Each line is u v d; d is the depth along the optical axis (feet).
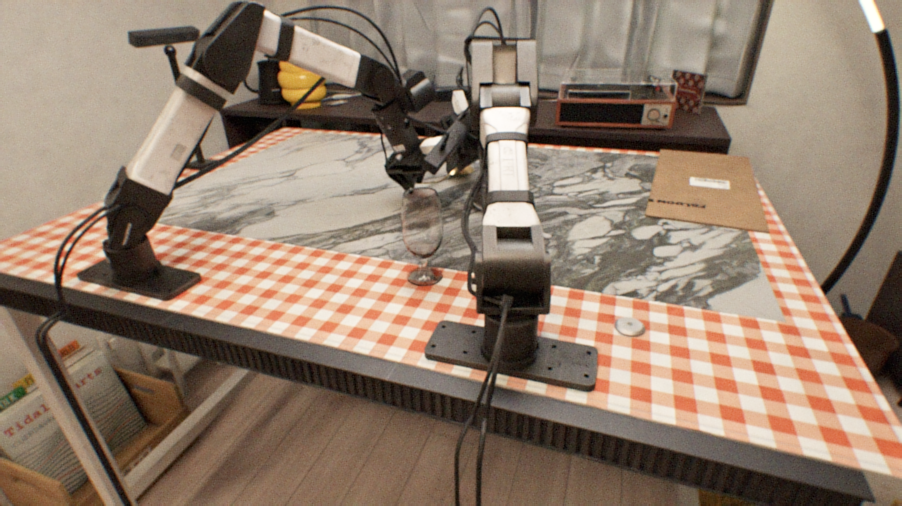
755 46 5.357
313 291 2.378
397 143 3.026
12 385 4.418
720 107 5.681
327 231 2.971
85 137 4.825
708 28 5.251
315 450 5.052
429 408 1.829
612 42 5.721
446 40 6.401
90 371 4.826
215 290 2.416
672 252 2.602
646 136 4.635
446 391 1.770
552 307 2.195
